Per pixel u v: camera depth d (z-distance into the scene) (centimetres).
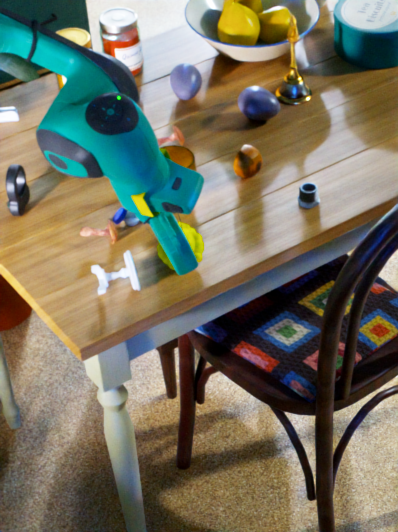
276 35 234.3
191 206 175.7
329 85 230.5
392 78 232.5
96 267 186.0
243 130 220.1
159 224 180.4
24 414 275.1
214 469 265.4
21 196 201.2
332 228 202.4
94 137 164.4
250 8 233.2
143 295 190.0
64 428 272.5
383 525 256.1
